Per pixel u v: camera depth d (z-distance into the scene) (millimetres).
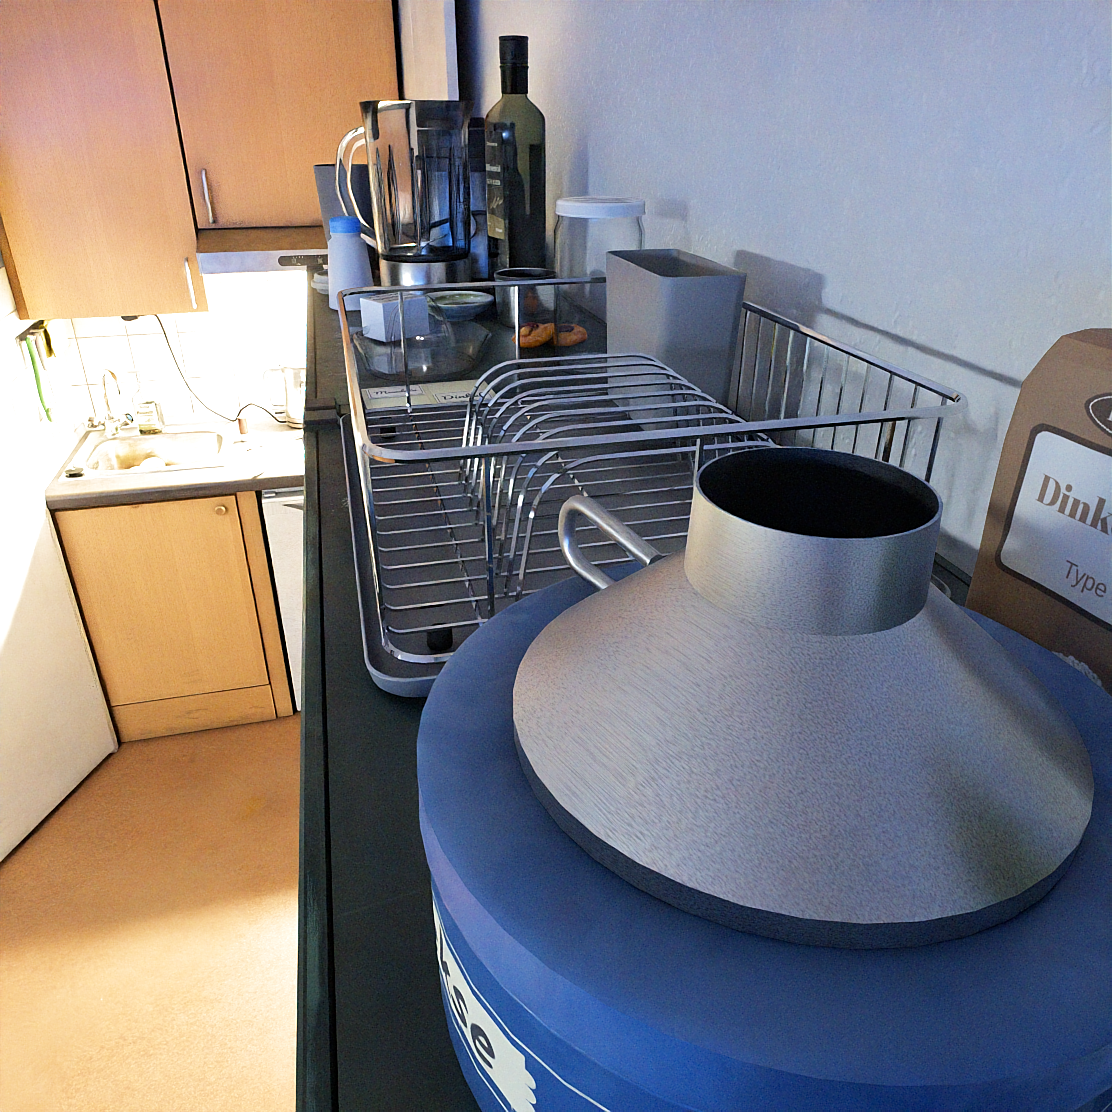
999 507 317
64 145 2209
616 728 187
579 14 1047
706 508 187
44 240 2291
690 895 166
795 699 174
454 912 186
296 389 2797
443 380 812
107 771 2643
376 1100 218
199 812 2488
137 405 2740
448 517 503
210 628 2658
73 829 2428
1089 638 288
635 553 253
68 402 2720
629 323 619
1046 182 405
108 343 2746
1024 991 154
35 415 2414
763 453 217
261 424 2891
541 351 912
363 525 518
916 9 477
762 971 157
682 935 164
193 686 2732
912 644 181
